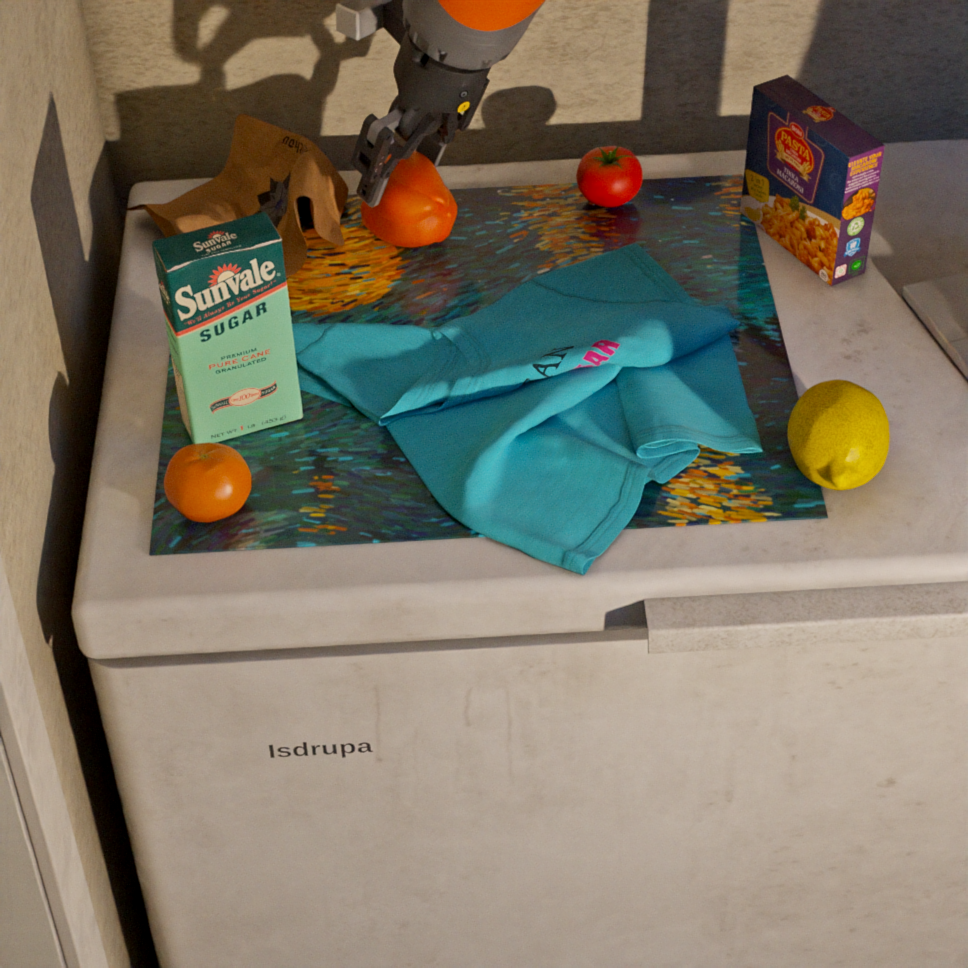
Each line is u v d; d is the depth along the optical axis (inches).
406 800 65.42
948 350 66.10
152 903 68.78
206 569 60.01
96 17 74.12
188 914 68.87
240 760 63.72
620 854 67.82
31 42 63.95
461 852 67.34
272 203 72.84
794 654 61.70
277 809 65.40
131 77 75.84
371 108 77.22
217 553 60.49
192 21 74.42
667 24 75.44
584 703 62.72
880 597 59.31
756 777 65.49
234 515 61.53
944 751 65.08
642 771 65.02
